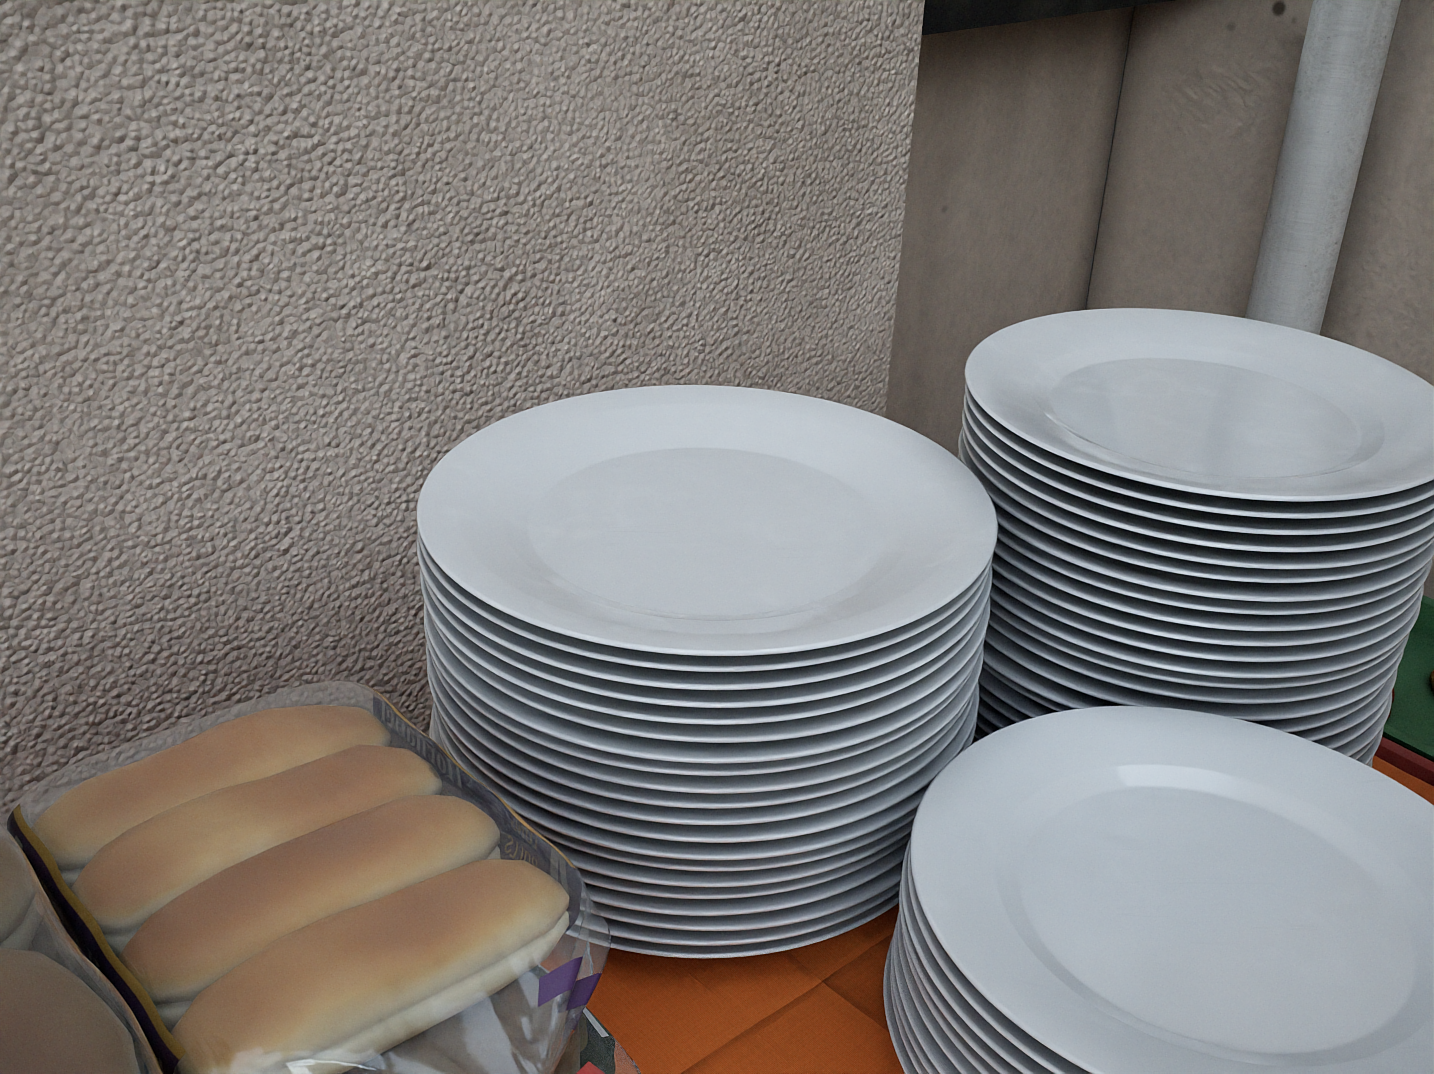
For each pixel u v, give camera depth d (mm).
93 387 990
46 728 1065
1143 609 802
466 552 758
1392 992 648
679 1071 733
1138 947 667
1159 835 736
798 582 768
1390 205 1661
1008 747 775
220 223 1002
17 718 1048
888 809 768
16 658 1030
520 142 1125
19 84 892
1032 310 1953
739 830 735
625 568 776
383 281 1097
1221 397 901
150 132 950
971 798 740
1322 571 786
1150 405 887
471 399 1188
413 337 1132
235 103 977
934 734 762
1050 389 902
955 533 793
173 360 1018
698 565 781
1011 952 650
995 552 857
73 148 925
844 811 750
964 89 1707
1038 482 829
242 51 967
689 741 702
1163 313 988
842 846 755
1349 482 776
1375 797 749
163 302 998
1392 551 785
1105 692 836
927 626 722
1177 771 775
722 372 1354
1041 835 733
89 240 952
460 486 824
